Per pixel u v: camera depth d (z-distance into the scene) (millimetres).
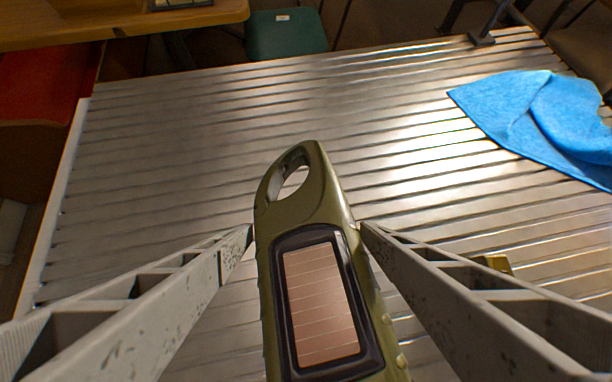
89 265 418
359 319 77
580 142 489
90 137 538
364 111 578
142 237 439
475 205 465
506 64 641
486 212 471
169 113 568
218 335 376
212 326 377
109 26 641
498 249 440
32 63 991
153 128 549
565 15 1923
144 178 492
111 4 640
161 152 520
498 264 305
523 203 467
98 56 1108
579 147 487
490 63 654
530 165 504
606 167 496
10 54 1032
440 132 545
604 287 401
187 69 1137
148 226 450
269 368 78
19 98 906
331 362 73
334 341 77
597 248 440
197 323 379
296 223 112
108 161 511
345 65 645
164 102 584
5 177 1001
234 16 679
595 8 1965
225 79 618
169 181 489
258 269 98
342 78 619
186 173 497
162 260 63
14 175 1002
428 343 366
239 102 583
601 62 720
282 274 89
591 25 816
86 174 497
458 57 655
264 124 553
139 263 425
